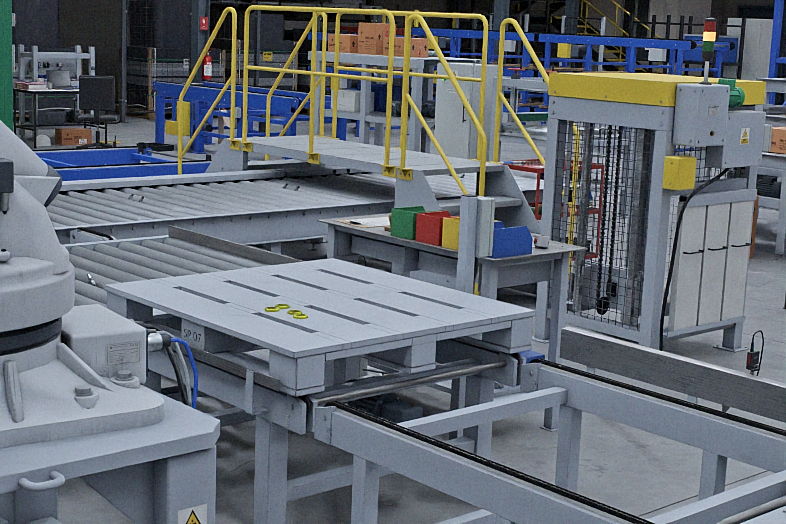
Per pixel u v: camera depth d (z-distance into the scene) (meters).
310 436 5.769
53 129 19.307
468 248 5.192
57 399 3.298
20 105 17.691
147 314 4.986
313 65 9.156
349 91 14.518
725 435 4.154
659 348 7.076
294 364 4.157
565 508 3.398
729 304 7.438
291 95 16.570
